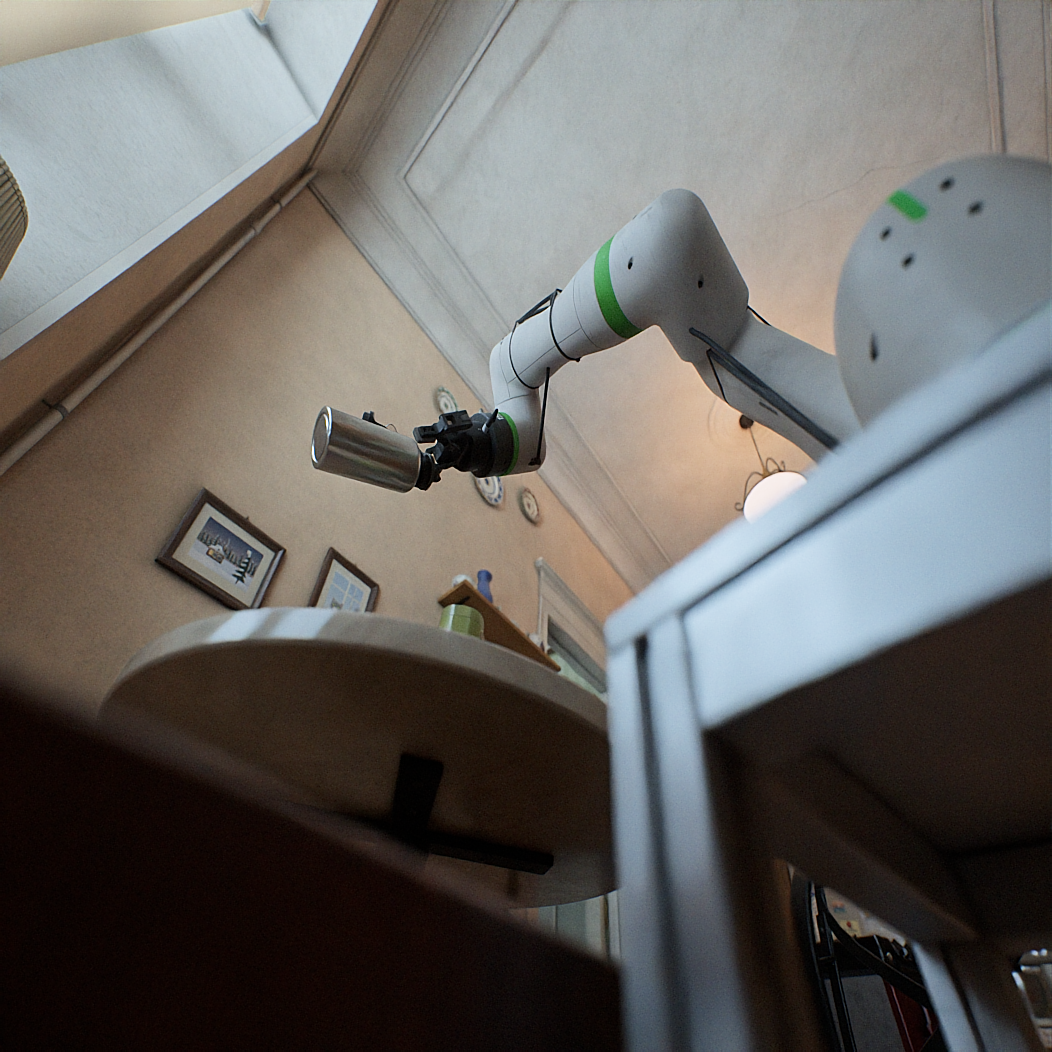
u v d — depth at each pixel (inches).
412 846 24.81
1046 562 4.02
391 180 99.77
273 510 65.47
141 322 59.59
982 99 86.44
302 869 3.86
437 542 91.01
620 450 137.67
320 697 17.37
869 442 5.60
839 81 85.78
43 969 2.71
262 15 71.35
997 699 7.90
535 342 33.89
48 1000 2.69
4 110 40.68
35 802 2.88
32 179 41.20
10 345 37.06
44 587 44.54
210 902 3.34
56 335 41.87
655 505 149.43
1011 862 11.36
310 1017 3.59
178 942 3.16
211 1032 3.14
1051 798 9.93
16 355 37.85
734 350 26.31
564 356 32.75
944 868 11.63
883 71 84.75
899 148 91.08
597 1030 5.91
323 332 85.09
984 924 11.33
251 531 61.38
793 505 6.11
